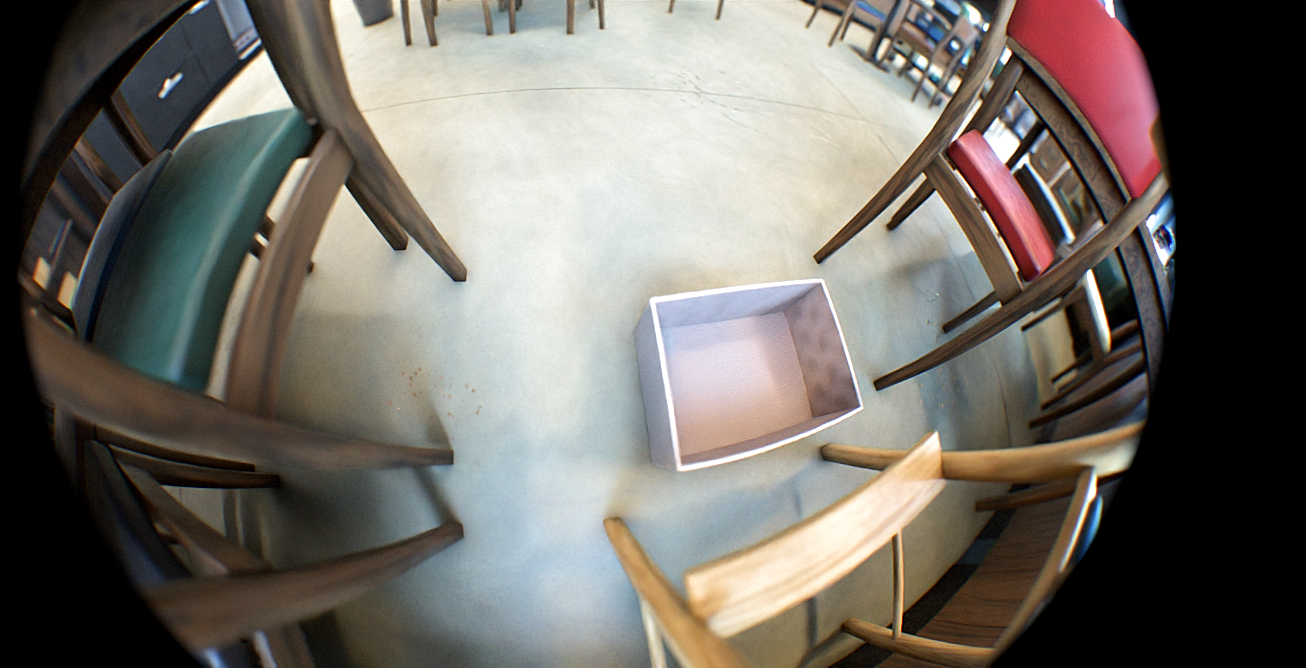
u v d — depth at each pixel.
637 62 1.211
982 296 0.687
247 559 0.073
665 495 0.446
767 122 1.051
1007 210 0.265
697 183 0.841
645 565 0.260
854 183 0.920
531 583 0.342
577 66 1.159
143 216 0.148
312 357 0.513
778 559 0.177
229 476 0.223
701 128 0.982
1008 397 0.447
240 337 0.157
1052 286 0.156
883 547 0.318
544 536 0.397
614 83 1.098
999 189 0.286
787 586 0.157
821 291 0.522
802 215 0.810
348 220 0.711
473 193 0.778
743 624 0.138
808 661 0.176
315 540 0.299
